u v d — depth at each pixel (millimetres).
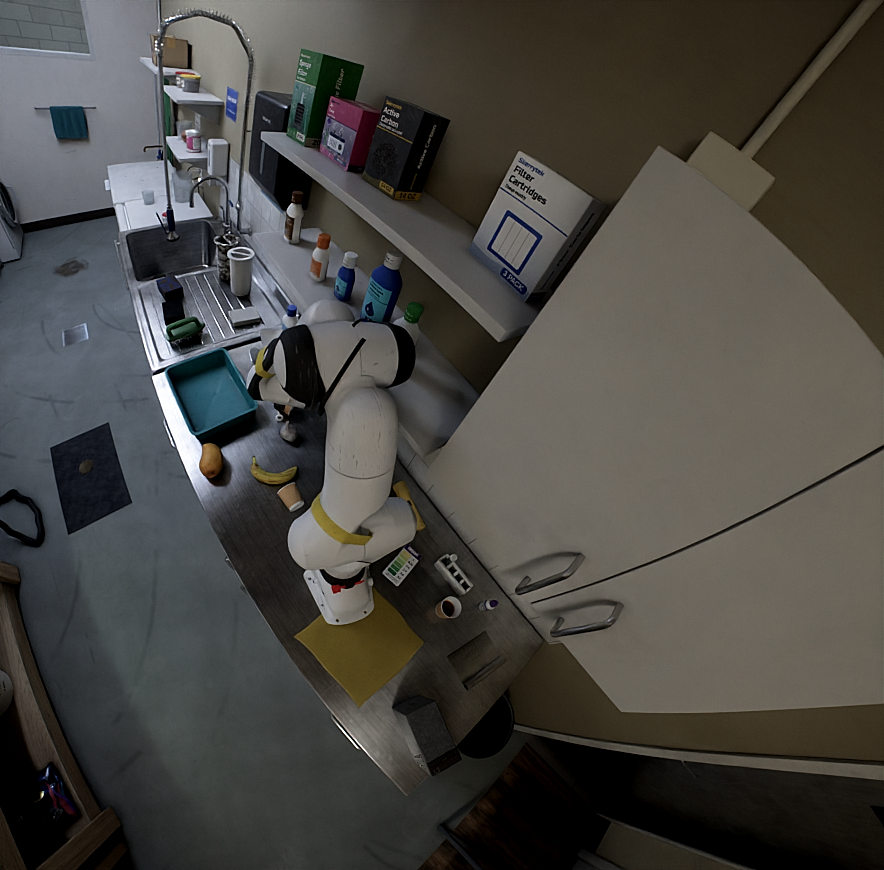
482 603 960
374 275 676
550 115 406
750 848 665
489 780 1323
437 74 482
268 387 743
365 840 994
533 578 510
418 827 1094
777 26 171
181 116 1647
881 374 136
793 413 194
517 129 453
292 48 681
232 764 1005
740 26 193
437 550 1032
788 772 520
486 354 728
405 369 509
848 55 146
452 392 756
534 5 315
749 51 201
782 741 462
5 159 1393
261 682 1262
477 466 501
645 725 792
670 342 252
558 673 1014
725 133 268
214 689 1157
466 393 772
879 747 304
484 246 487
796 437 197
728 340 215
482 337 716
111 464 1448
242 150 1015
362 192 520
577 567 403
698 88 259
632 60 288
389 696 746
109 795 723
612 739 942
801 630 224
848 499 174
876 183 181
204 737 1022
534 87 395
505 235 452
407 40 473
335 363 434
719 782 715
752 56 202
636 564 362
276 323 1293
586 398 336
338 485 488
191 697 1093
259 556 819
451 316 752
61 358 1567
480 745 1185
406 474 1140
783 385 194
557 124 408
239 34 659
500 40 378
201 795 878
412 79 519
